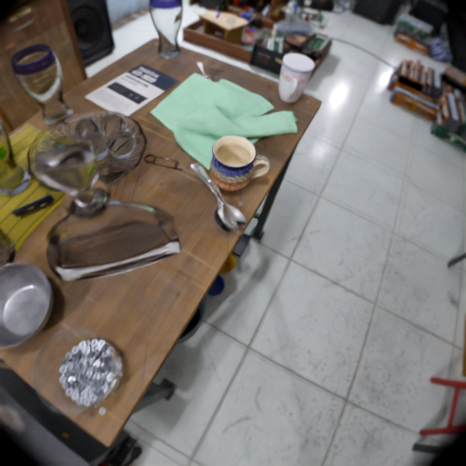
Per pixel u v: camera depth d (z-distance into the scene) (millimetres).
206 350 1181
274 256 1448
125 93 715
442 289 1452
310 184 1733
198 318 1243
